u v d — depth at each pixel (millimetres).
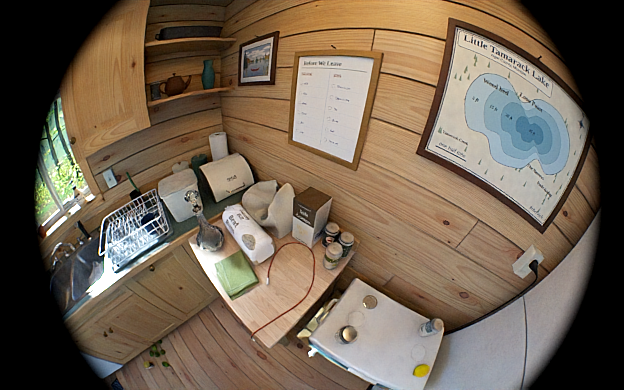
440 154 370
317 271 625
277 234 712
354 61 386
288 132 677
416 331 490
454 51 208
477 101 238
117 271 343
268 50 530
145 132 612
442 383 263
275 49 503
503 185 267
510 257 291
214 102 928
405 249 585
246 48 589
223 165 876
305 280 587
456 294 487
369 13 271
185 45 446
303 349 939
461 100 267
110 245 409
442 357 403
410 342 453
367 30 311
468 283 436
